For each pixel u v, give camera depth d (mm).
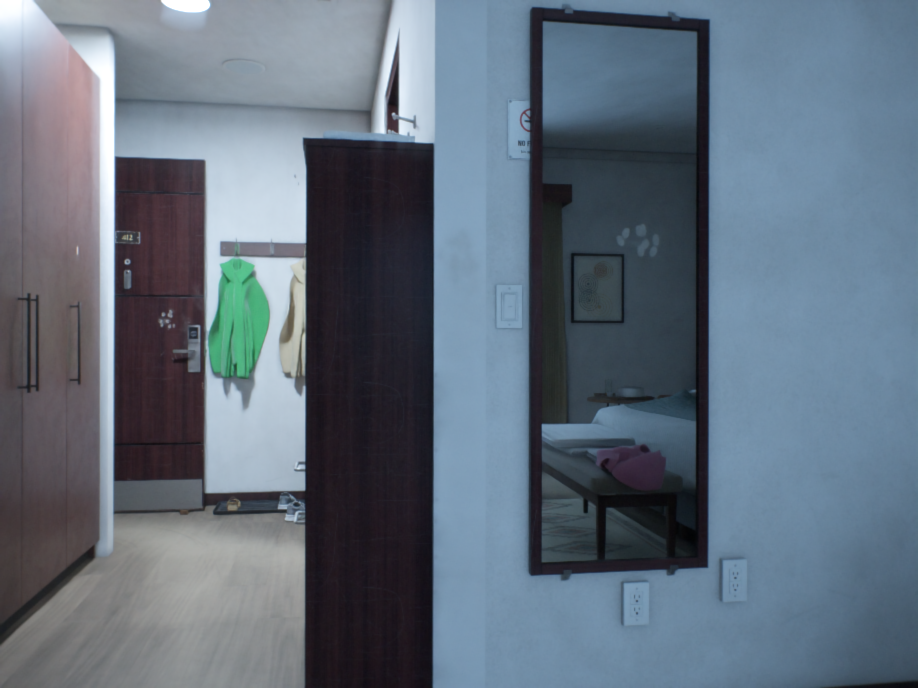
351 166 2056
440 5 2070
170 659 2632
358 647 2060
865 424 2266
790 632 2230
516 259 2103
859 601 2264
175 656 2657
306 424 2038
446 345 2074
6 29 2753
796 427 2232
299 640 2803
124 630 2896
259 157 5177
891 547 2279
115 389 4869
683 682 2179
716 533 2194
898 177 2282
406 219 2079
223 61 4358
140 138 5060
